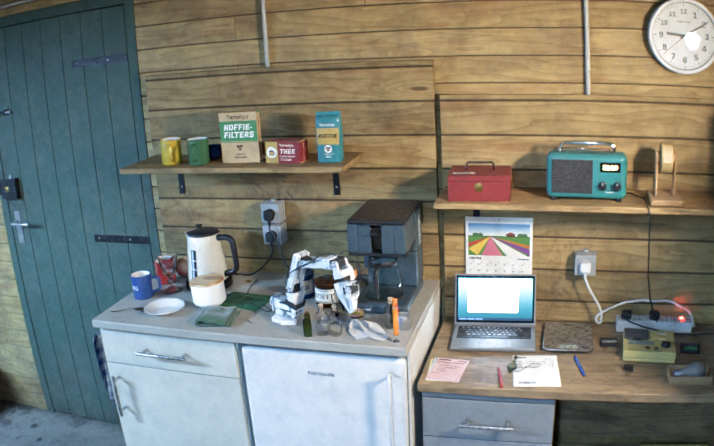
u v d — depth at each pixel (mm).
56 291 3225
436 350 2374
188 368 2379
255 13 2555
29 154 3037
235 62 2630
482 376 2177
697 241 2293
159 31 2678
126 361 2454
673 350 2125
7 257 3264
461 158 2450
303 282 2492
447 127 2432
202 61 2666
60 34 2813
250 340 2241
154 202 2913
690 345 2222
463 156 2446
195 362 2362
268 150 2438
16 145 3050
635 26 2195
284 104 2572
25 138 3019
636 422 2498
